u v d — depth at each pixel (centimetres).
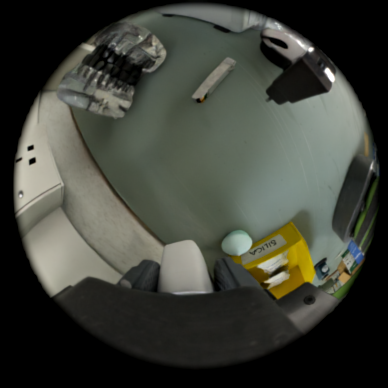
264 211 12.2
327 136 7.4
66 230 5.5
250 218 12.8
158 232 15.4
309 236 13.0
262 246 12.7
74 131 11.4
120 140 11.1
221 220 13.3
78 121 10.4
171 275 5.8
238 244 11.8
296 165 9.7
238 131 9.6
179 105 9.3
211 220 13.5
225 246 12.6
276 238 12.1
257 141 9.6
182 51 6.6
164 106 9.4
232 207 12.5
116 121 10.3
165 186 12.5
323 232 12.4
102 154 12.1
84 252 6.1
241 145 10.0
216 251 15.5
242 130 9.5
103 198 13.3
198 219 13.6
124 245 12.4
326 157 8.4
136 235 15.0
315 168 9.3
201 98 7.8
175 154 11.1
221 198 12.3
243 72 7.1
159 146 11.0
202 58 6.9
